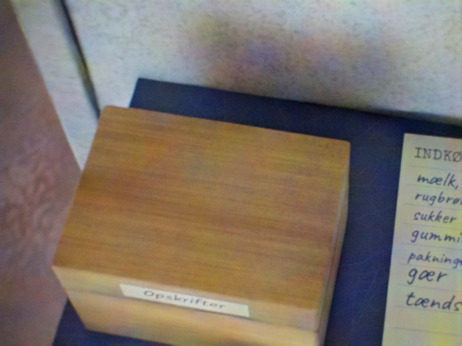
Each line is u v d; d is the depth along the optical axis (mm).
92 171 579
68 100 746
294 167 579
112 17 668
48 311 1883
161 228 561
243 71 695
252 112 706
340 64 667
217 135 589
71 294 582
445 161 675
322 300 559
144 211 566
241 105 709
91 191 573
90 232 560
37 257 1935
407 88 677
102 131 591
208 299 549
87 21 677
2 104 2099
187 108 708
